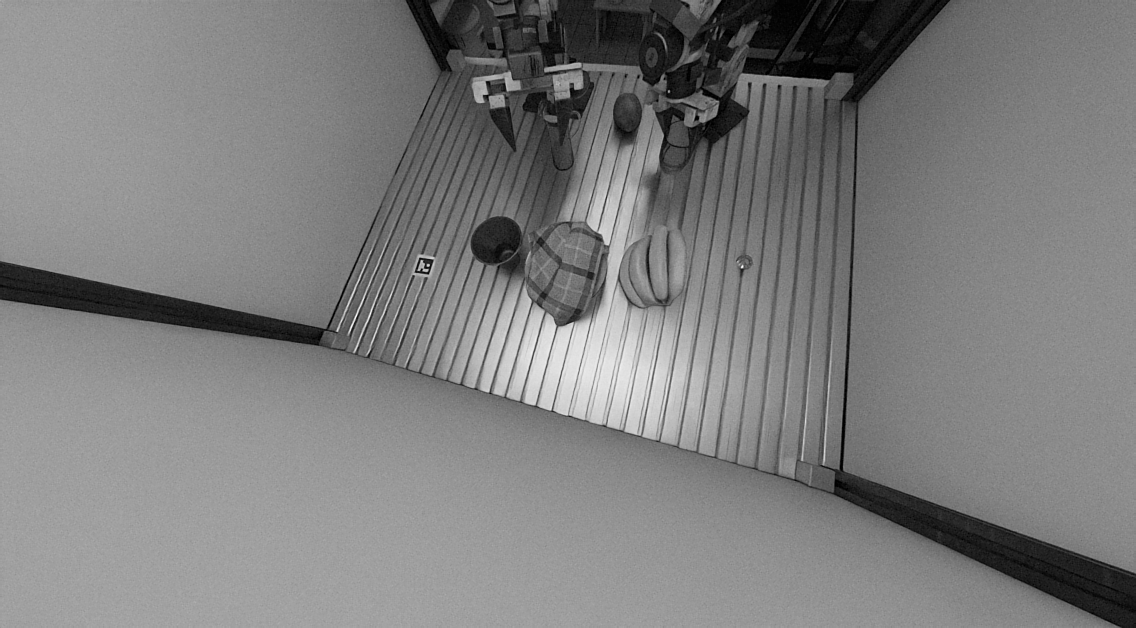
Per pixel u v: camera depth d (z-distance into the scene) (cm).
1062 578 21.9
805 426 49.4
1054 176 29.4
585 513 16.4
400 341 63.1
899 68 53.3
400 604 7.9
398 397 33.1
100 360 19.3
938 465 34.3
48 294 30.1
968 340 34.1
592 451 31.7
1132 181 24.2
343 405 24.5
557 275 52.5
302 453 14.6
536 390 56.7
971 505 30.4
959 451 32.6
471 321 62.0
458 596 8.7
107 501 8.4
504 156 71.6
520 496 16.4
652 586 11.5
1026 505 26.5
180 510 8.9
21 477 8.3
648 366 55.2
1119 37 26.3
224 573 7.3
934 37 47.1
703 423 51.6
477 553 10.8
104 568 6.6
